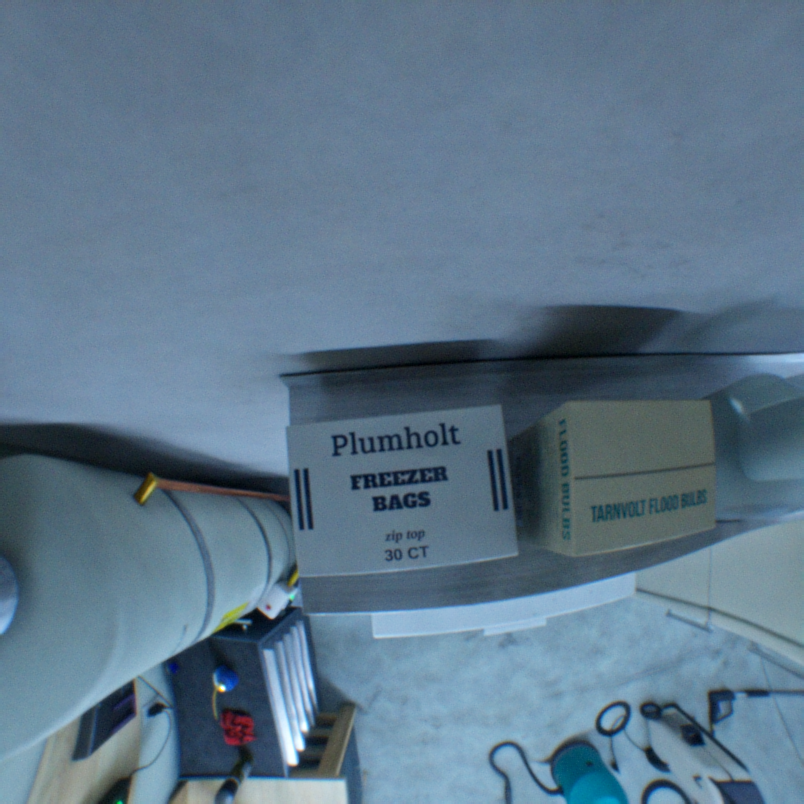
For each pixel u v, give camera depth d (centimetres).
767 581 88.5
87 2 9.9
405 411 53.5
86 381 43.7
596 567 49.4
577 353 50.3
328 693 216.7
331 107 14.7
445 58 12.2
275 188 19.8
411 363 50.4
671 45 11.6
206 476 176.3
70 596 52.0
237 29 10.4
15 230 17.5
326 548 38.7
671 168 17.3
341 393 53.9
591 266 29.6
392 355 47.2
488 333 42.7
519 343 46.0
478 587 49.2
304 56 11.7
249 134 15.4
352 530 39.1
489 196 21.9
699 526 30.9
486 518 39.2
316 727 188.0
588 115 14.7
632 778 198.8
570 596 148.3
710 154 16.0
